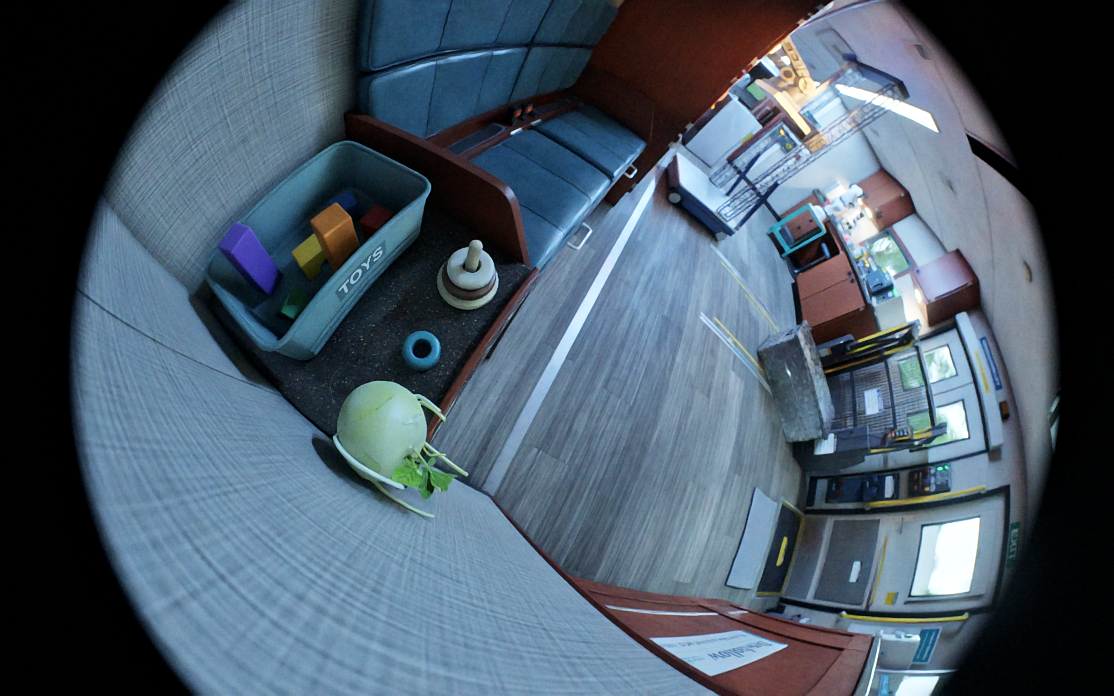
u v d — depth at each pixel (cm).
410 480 21.7
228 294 16.5
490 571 19.2
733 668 25.6
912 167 70.7
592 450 98.7
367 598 7.3
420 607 9.2
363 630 5.3
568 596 20.6
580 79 77.9
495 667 7.1
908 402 113.8
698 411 127.0
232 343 20.5
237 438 9.0
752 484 135.6
